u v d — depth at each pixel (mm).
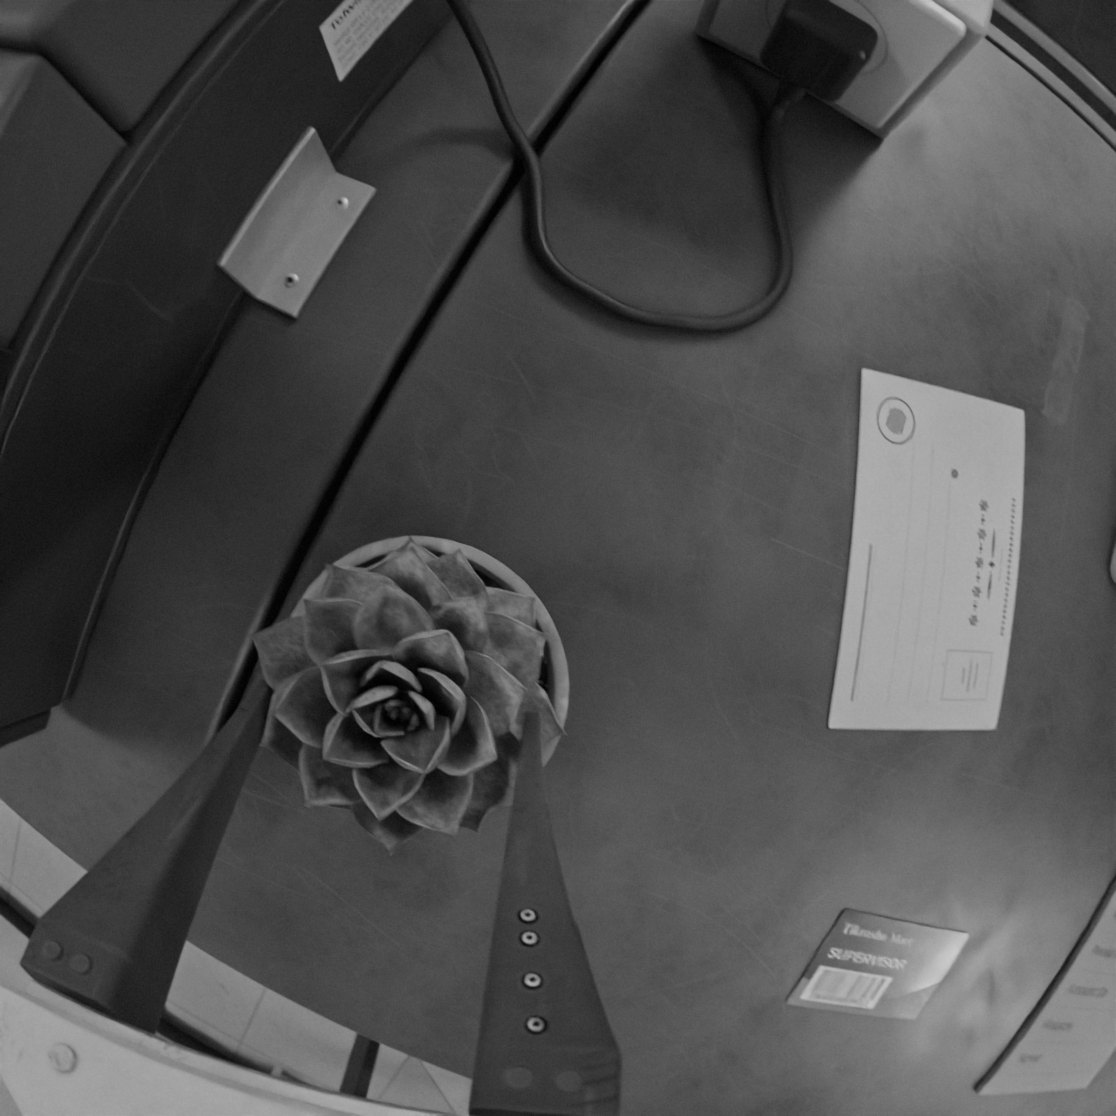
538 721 169
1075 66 968
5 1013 73
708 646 265
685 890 266
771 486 266
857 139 266
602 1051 93
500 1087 87
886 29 190
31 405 156
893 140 267
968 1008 275
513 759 174
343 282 257
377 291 258
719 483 265
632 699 264
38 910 1081
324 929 260
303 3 162
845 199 266
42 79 98
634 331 263
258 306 256
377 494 259
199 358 241
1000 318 270
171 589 255
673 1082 268
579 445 262
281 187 222
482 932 263
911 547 269
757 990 269
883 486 267
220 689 257
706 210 263
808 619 267
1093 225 274
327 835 259
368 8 195
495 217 262
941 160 269
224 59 150
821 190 266
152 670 255
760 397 265
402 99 257
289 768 258
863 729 269
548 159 260
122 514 238
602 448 263
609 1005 265
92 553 227
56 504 190
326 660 152
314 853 259
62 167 123
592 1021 99
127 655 255
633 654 264
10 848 1078
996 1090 273
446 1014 262
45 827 253
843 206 266
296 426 257
